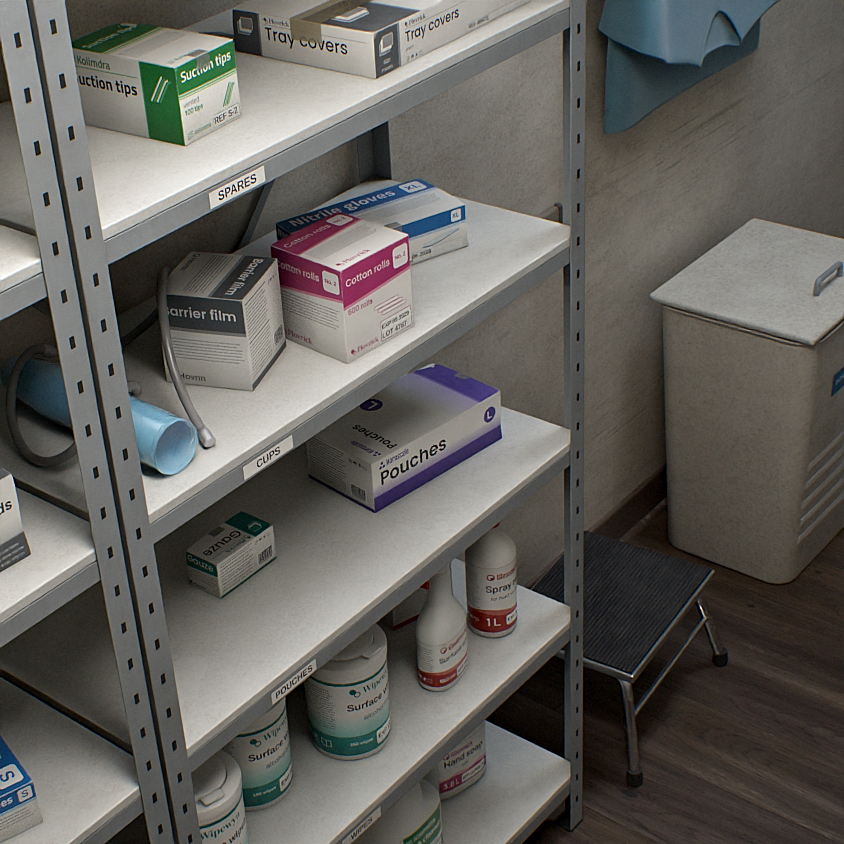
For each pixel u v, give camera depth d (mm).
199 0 2158
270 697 2051
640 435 3533
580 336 2380
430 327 2086
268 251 2320
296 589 2200
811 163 3799
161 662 1860
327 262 1976
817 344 3092
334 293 1981
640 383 3461
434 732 2434
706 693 3152
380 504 2338
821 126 3781
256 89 1902
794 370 3121
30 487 1846
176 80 1728
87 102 1827
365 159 2497
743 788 2930
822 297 3181
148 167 1723
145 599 1806
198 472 1837
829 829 2830
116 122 1813
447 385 2464
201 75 1755
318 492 2397
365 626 2171
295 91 1885
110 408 1675
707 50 3041
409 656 2589
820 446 3282
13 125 1865
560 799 2805
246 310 1933
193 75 1746
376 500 2329
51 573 1694
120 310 2214
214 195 1704
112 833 1887
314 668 2106
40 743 1978
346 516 2338
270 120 1812
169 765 1928
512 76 2763
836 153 3892
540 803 2760
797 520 3329
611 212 3154
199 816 2090
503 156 2813
